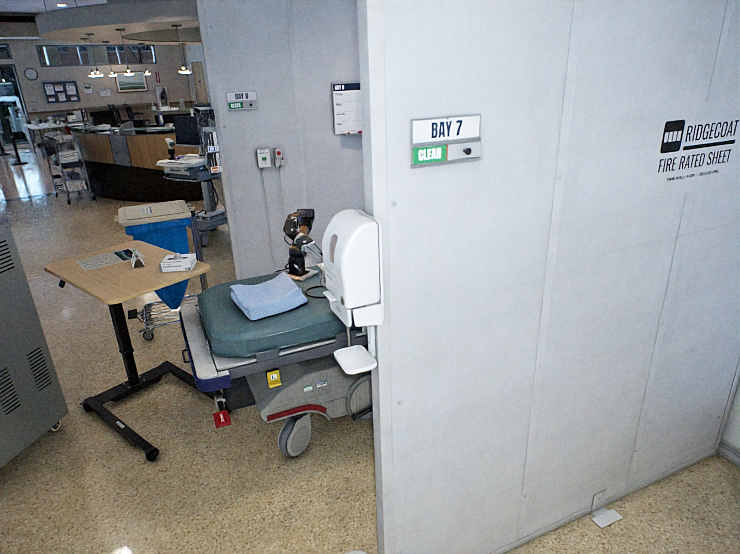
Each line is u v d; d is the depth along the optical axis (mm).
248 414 2854
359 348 1472
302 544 2060
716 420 2333
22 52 13828
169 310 3923
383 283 1337
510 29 1241
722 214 1833
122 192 7854
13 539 2135
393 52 1141
